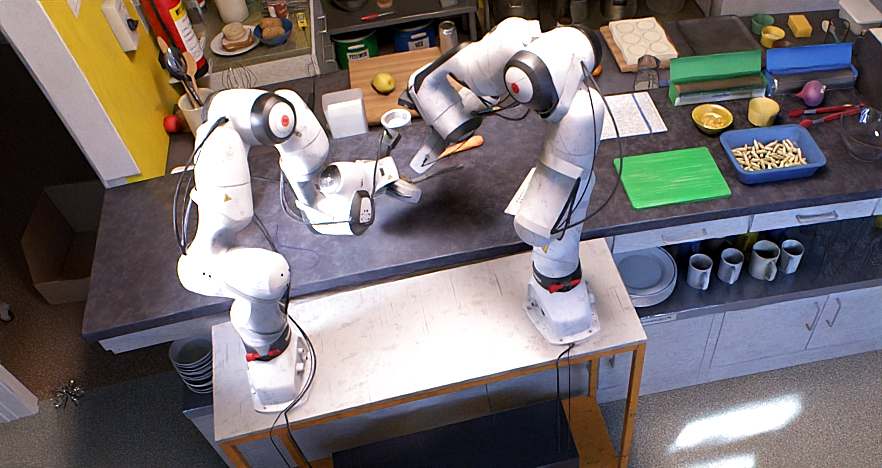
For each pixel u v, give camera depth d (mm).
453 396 2613
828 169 2105
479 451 2422
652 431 2829
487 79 1381
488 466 2395
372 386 1757
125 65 2086
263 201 2052
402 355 1800
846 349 2959
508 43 1294
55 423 2870
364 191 1733
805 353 2913
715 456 2775
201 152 1327
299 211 2027
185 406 2309
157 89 2338
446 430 2462
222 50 2613
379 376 1771
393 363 1789
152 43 2352
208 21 2749
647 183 2050
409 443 2438
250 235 1984
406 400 1770
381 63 2504
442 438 2447
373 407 1757
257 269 1444
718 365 2841
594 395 2644
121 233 2006
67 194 3206
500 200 2032
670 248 2622
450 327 1841
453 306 1874
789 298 2551
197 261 1440
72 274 3279
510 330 1835
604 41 2607
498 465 2397
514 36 1291
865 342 2944
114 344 1910
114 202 2074
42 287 3083
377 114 2322
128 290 1895
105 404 2913
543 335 1822
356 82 2448
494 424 2472
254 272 1444
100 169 2037
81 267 3300
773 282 2545
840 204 2116
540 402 2782
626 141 2159
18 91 4051
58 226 3275
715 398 2901
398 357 1798
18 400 2793
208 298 1873
